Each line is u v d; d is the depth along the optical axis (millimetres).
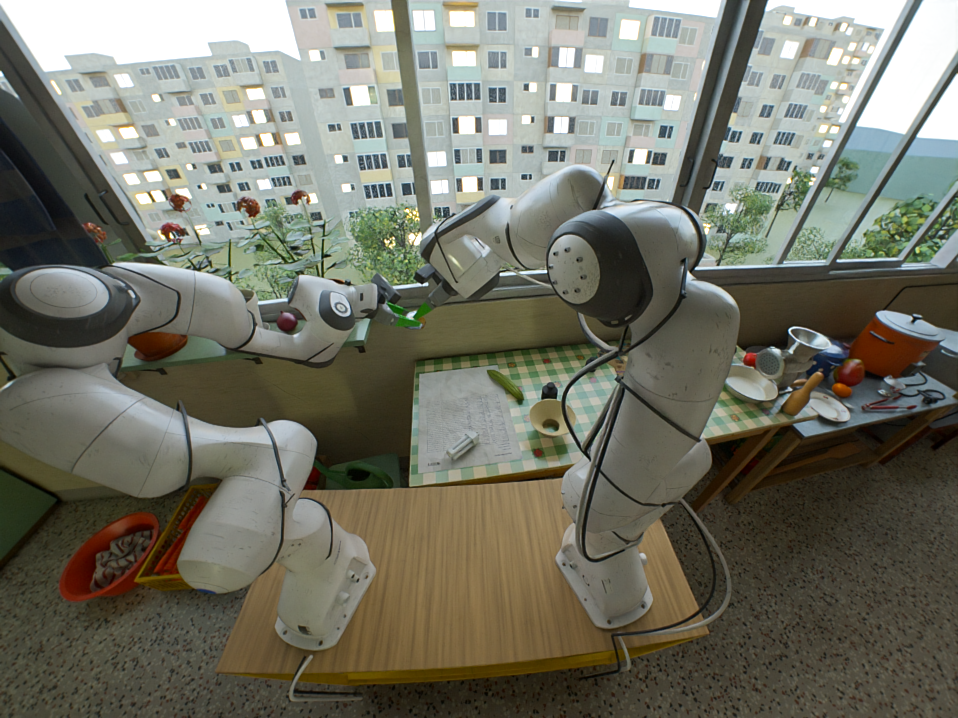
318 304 637
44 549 1288
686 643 1064
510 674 931
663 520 1446
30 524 1306
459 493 780
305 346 660
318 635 525
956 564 1192
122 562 1172
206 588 323
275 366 1154
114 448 303
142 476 318
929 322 1675
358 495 771
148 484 323
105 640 1042
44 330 273
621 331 1316
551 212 357
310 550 481
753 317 1390
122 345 363
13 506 1256
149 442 325
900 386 1210
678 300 273
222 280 483
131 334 394
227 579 328
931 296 1517
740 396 1007
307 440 489
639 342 309
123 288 344
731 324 269
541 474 956
